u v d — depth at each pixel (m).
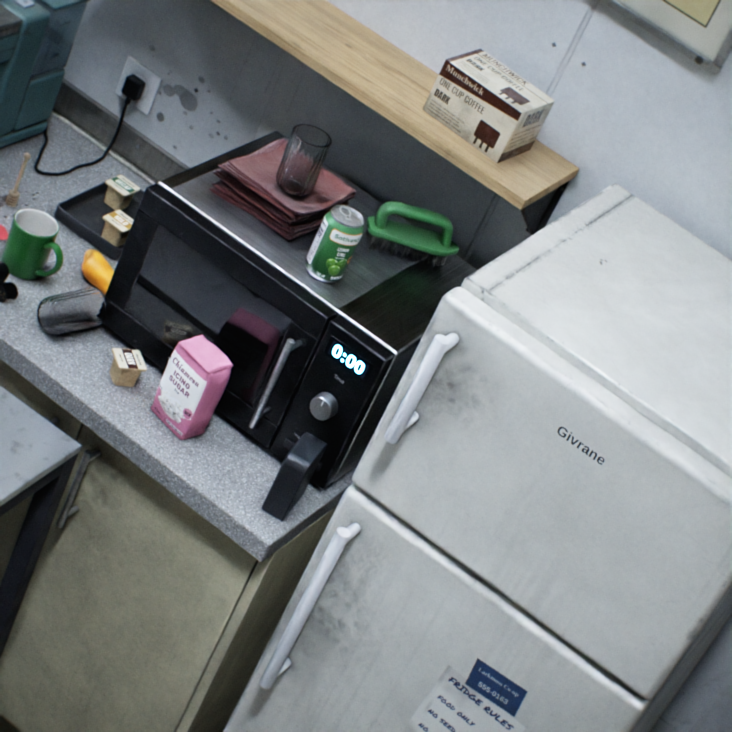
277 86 3.445
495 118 3.062
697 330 2.846
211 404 3.044
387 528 2.844
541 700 2.806
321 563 2.853
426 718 2.929
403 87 3.174
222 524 2.986
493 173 3.055
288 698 3.062
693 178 3.094
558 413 2.626
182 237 3.056
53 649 3.345
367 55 3.218
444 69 3.089
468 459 2.728
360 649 2.950
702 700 3.421
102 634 3.268
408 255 3.201
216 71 3.502
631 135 3.125
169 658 3.204
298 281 3.011
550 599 2.737
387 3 3.273
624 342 2.735
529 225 3.214
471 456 2.724
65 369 3.095
